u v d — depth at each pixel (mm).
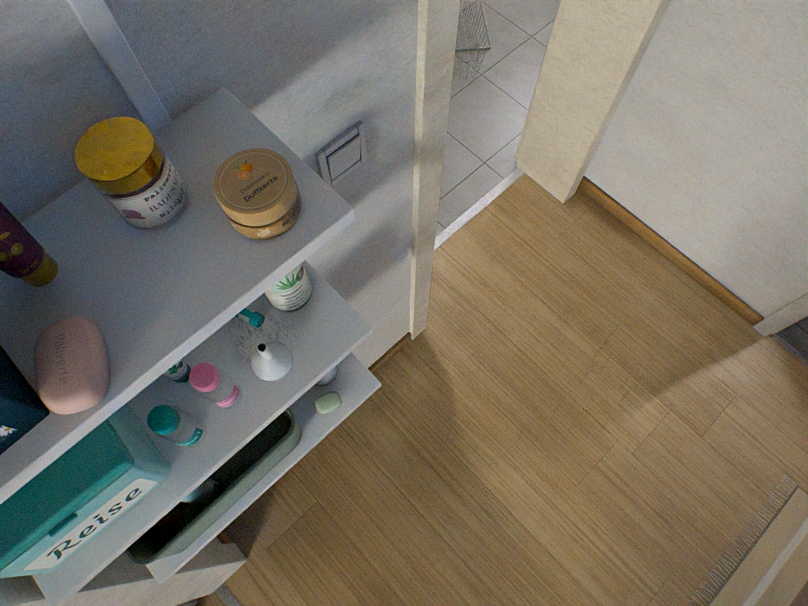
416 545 1558
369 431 1680
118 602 911
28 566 574
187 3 449
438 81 783
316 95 643
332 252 964
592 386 1725
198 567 1181
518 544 1556
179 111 520
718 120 1418
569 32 1459
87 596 775
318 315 752
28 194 467
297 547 1559
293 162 485
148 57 458
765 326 1746
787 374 1732
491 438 1668
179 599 1255
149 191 416
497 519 1581
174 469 677
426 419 1692
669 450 1648
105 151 400
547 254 1901
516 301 1837
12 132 420
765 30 1189
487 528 1573
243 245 454
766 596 1493
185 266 447
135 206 422
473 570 1532
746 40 1233
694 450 1647
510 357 1764
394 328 1598
